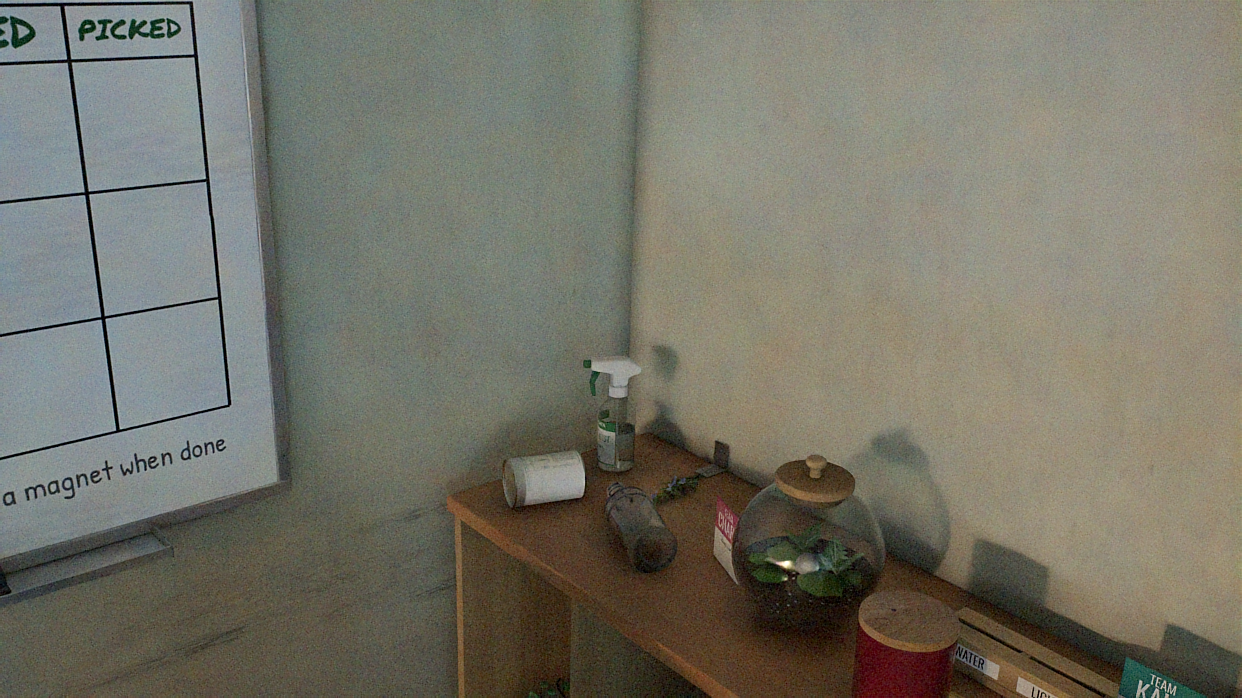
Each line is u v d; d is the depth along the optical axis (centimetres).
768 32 164.8
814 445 174.1
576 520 172.7
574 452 177.6
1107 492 138.3
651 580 157.3
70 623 152.1
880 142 153.6
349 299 165.3
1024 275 141.1
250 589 168.3
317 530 172.9
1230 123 119.2
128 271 142.5
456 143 169.4
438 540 188.6
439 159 168.3
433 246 171.9
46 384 140.0
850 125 156.9
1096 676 131.6
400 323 172.0
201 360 151.9
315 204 157.7
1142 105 125.8
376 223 164.6
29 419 139.9
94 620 154.1
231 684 170.8
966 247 146.6
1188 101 122.0
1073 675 131.7
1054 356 140.1
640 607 150.9
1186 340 127.3
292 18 148.3
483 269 179.0
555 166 182.3
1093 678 131.3
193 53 140.1
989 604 154.1
